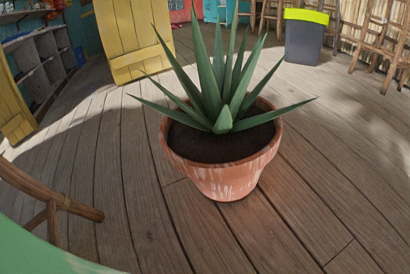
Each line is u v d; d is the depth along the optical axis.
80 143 0.679
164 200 0.511
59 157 0.613
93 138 0.704
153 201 0.501
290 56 1.274
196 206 0.499
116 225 0.430
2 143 0.693
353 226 0.444
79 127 0.774
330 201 0.508
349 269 0.357
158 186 0.540
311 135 0.716
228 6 2.259
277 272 0.371
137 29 0.879
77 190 0.496
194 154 0.351
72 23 1.662
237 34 2.161
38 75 0.864
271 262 0.390
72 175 0.541
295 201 0.513
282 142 0.685
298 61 1.286
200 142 0.369
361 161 0.617
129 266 0.352
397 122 0.818
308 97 0.933
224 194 0.434
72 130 0.758
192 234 0.439
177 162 0.317
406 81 1.207
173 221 0.465
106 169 0.577
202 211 0.489
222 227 0.458
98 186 0.520
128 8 0.745
